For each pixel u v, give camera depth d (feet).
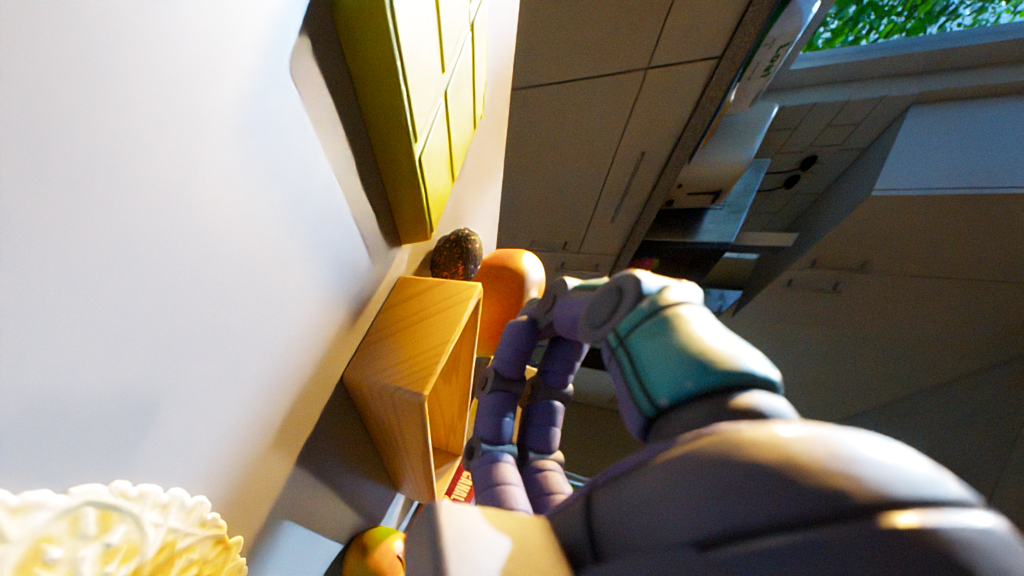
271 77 0.252
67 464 0.238
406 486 0.932
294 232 0.327
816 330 5.465
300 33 0.257
